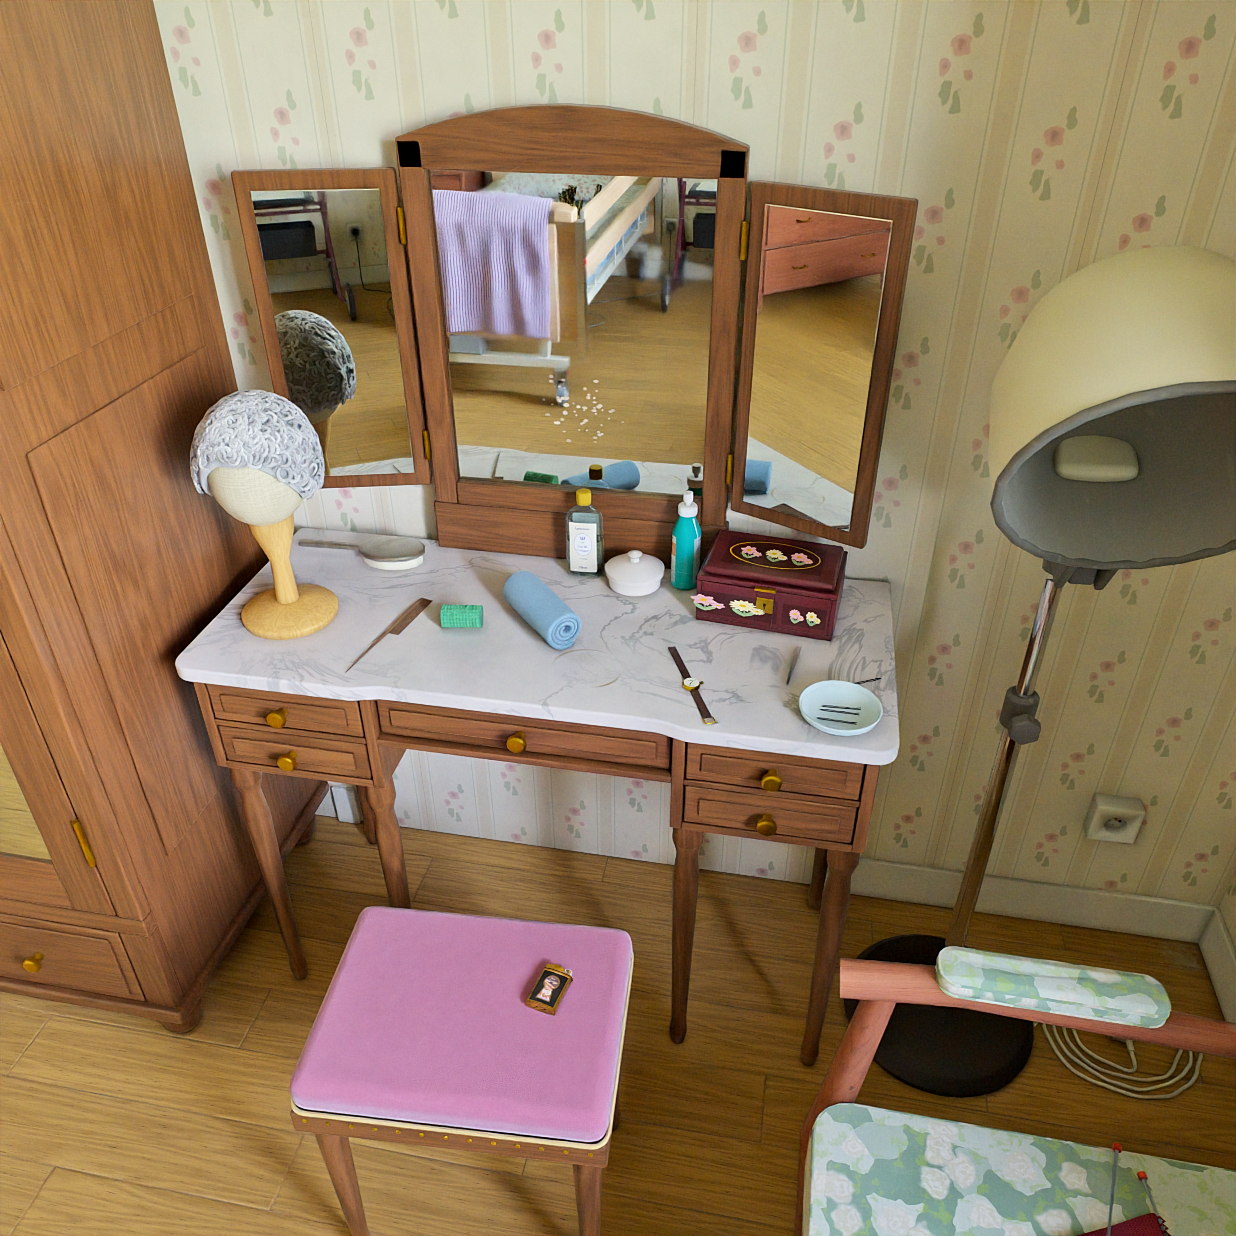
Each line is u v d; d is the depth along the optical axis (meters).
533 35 1.343
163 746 1.588
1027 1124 1.673
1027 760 1.830
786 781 1.389
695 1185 1.591
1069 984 1.087
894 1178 1.166
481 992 1.343
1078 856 1.929
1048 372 1.000
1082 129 1.284
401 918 1.446
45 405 1.272
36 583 1.288
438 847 2.192
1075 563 1.174
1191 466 1.181
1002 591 1.656
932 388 1.498
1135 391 0.925
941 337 1.455
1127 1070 1.746
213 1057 1.776
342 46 1.394
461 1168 1.614
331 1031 1.295
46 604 1.310
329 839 2.212
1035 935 1.995
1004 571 1.636
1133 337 0.947
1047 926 2.013
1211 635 1.629
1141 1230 1.104
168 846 1.630
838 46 1.284
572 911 2.046
